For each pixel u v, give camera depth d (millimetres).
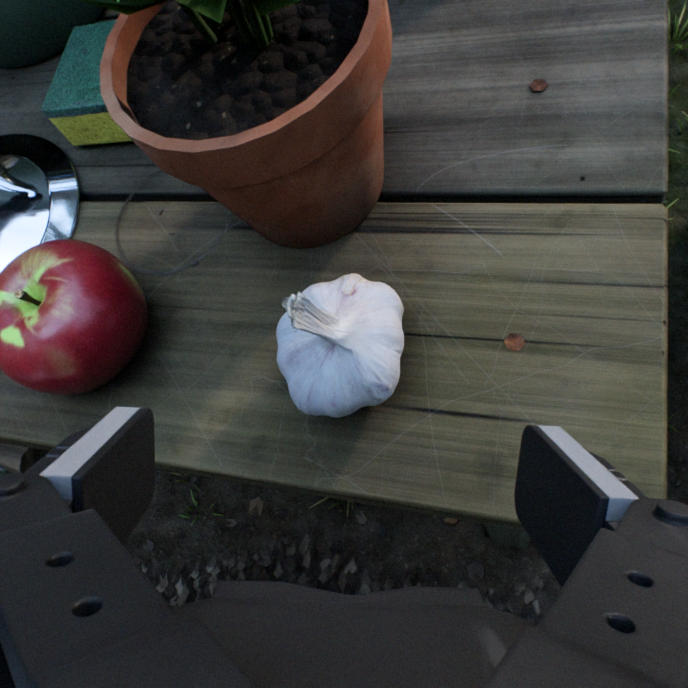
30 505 79
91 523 66
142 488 121
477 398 246
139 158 351
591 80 288
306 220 263
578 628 53
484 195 283
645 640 52
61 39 400
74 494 90
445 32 324
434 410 248
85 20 402
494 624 62
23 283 265
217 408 276
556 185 272
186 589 1128
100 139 353
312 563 1084
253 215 259
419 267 275
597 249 255
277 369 275
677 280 1098
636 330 239
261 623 60
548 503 113
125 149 357
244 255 304
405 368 259
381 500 243
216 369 284
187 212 325
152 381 291
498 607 980
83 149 367
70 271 259
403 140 305
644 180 262
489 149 289
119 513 108
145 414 121
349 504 1084
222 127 212
